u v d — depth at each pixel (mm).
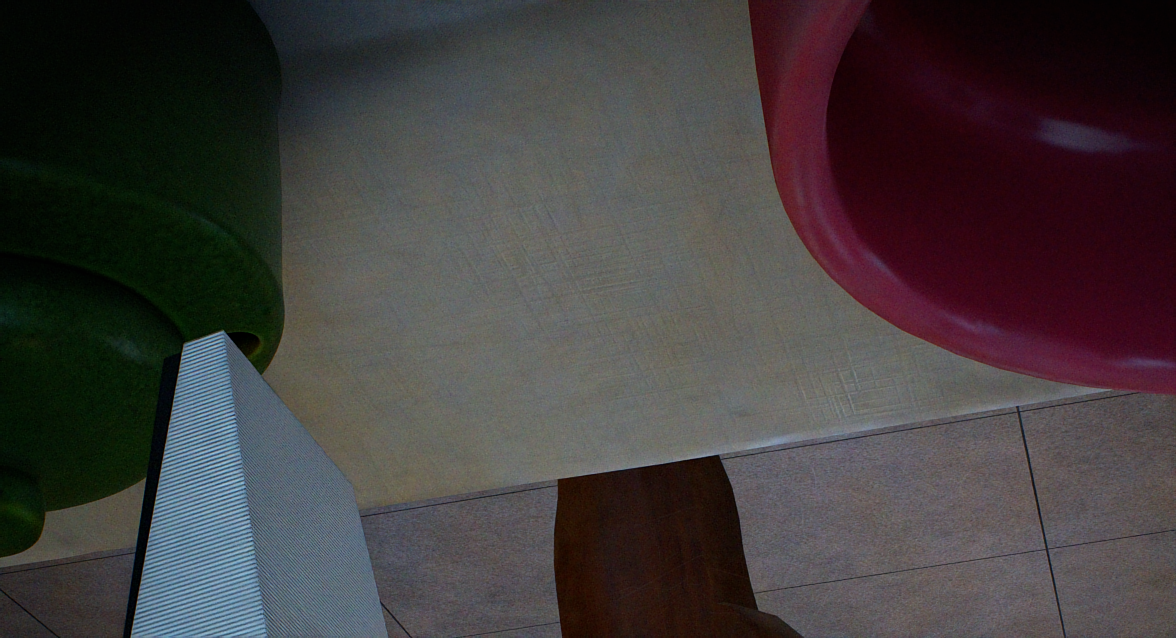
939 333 317
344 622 168
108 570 2545
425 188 517
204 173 428
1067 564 2706
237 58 446
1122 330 333
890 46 317
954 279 319
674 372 598
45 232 417
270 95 461
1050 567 2710
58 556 671
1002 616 2830
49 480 448
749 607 854
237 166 437
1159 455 2472
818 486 2482
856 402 619
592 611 877
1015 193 334
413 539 2529
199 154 428
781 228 542
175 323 443
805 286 565
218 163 432
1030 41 334
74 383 423
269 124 456
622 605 869
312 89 483
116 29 424
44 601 2605
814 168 280
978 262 324
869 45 315
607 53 479
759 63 278
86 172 411
